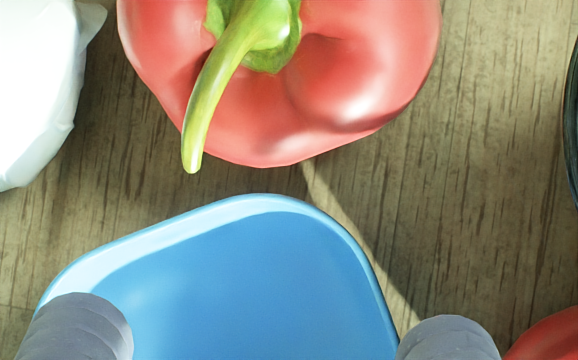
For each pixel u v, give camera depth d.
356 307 0.379
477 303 0.384
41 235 0.409
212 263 0.388
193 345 0.392
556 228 0.381
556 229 0.381
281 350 0.388
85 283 0.374
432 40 0.340
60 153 0.409
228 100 0.338
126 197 0.405
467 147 0.387
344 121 0.334
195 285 0.390
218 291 0.390
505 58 0.386
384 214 0.390
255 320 0.389
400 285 0.388
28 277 0.409
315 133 0.338
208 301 0.391
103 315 0.167
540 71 0.384
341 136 0.339
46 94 0.369
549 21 0.384
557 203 0.381
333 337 0.384
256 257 0.387
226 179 0.399
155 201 0.403
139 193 0.404
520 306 0.382
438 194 0.388
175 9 0.340
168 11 0.340
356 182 0.392
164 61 0.341
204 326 0.392
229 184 0.399
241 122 0.338
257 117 0.337
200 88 0.318
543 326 0.325
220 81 0.318
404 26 0.328
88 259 0.357
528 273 0.382
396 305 0.388
